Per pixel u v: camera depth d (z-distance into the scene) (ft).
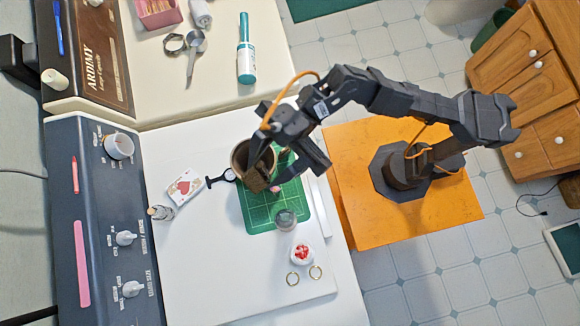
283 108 1.213
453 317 5.124
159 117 2.785
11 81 2.368
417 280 5.265
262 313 2.344
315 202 2.518
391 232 3.006
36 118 2.533
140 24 3.010
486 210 5.533
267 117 1.022
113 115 2.525
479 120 1.700
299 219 2.474
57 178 2.064
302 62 6.263
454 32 6.397
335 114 5.991
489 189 5.621
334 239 2.515
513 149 5.141
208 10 2.868
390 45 6.338
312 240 2.444
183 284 2.375
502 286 5.231
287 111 1.213
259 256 2.419
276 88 2.839
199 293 2.359
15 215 2.103
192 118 2.942
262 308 2.330
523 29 4.414
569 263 5.147
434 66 6.217
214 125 2.756
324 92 1.486
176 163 2.602
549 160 4.549
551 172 4.614
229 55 2.921
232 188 2.548
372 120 3.281
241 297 2.349
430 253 5.367
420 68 6.209
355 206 3.069
